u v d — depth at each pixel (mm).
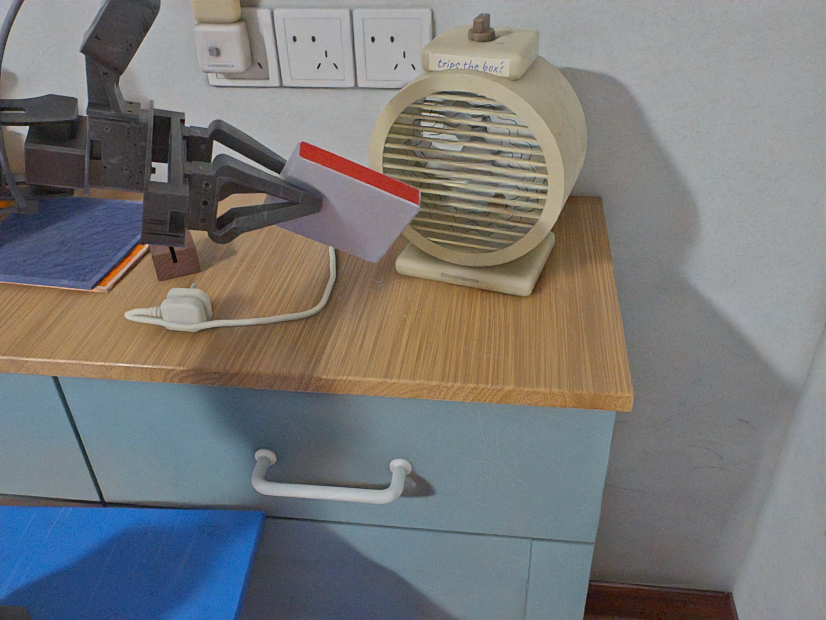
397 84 842
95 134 457
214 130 512
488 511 718
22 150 961
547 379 625
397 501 726
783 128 825
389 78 840
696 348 1002
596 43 799
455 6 796
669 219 902
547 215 669
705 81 807
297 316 701
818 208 871
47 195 482
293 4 815
